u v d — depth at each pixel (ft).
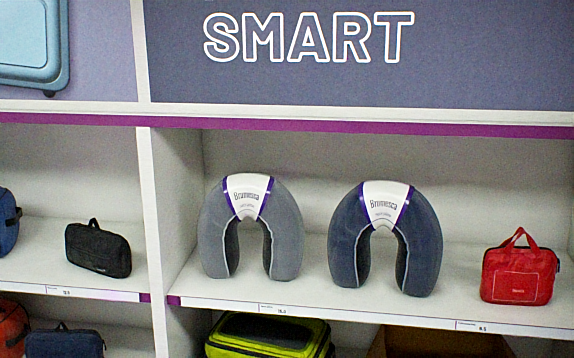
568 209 6.216
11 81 5.429
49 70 5.324
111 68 5.206
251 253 6.477
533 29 4.469
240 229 6.989
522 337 6.748
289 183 6.719
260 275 6.070
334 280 5.824
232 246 5.898
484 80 4.646
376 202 5.437
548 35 4.462
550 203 6.232
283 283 5.923
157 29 5.021
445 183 6.380
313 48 4.822
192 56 5.034
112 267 6.032
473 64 4.626
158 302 5.784
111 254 6.001
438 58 4.662
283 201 5.669
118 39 5.113
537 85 4.584
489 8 4.483
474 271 6.003
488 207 6.370
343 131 4.917
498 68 4.600
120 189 7.155
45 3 5.140
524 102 4.639
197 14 4.918
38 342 6.729
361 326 7.097
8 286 6.149
